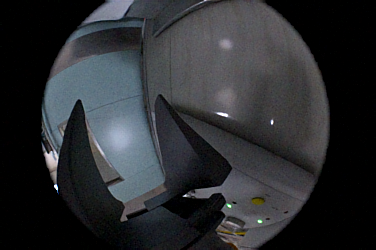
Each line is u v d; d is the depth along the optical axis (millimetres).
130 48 266
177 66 188
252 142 116
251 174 72
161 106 64
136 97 399
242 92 108
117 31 168
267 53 55
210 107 163
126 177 483
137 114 435
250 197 74
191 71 165
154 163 639
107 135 341
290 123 60
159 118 68
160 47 209
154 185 733
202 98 170
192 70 162
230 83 117
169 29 153
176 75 202
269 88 74
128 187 513
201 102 175
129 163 480
